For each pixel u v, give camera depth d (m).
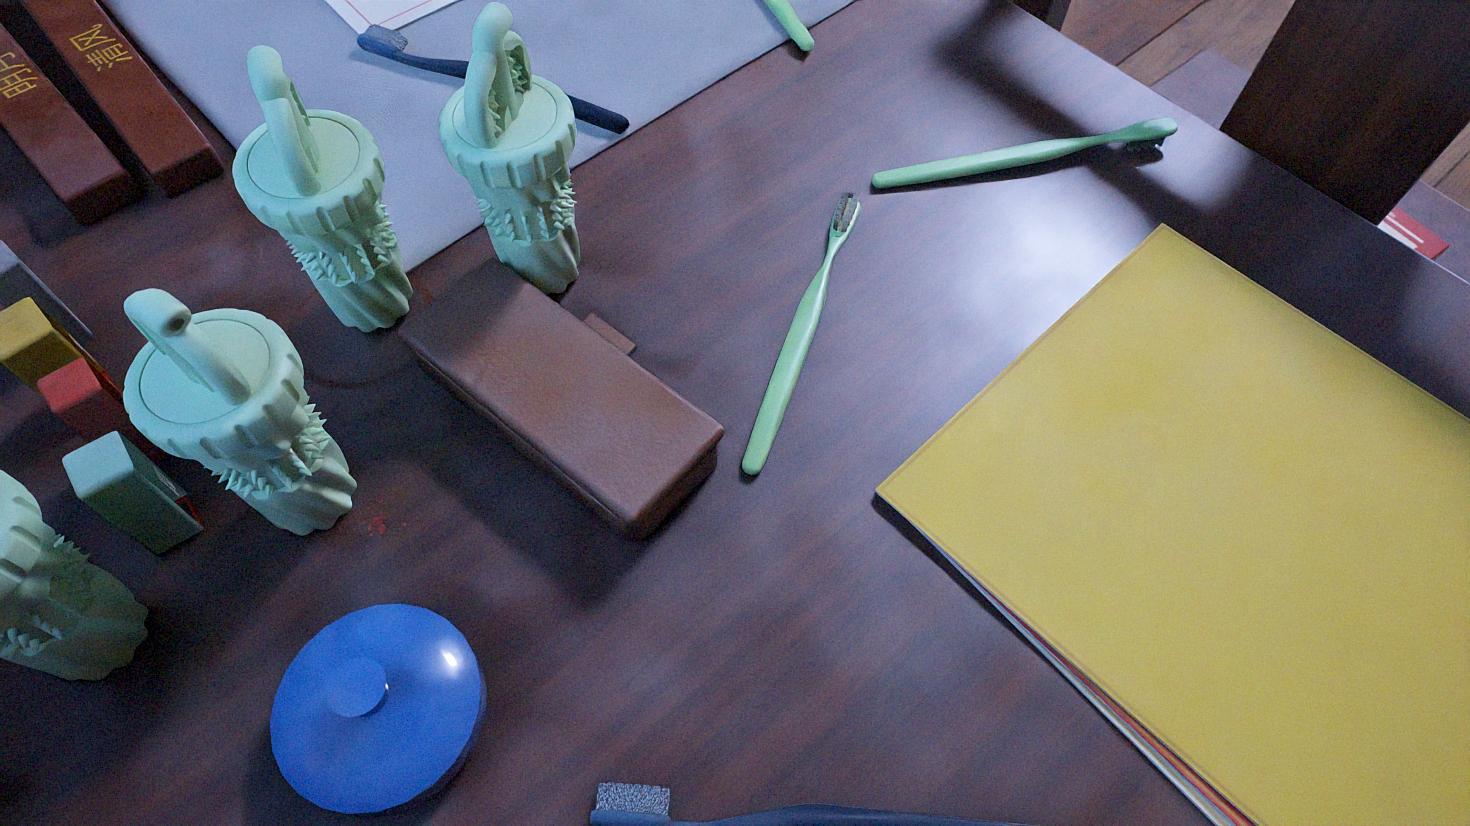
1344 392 0.464
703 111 0.572
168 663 0.395
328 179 0.392
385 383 0.468
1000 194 0.538
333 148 0.401
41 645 0.352
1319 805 0.365
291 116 0.366
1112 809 0.369
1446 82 0.527
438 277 0.504
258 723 0.383
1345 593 0.410
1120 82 0.589
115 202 0.521
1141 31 1.825
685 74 0.585
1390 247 0.520
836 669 0.397
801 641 0.403
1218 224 0.528
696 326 0.488
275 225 0.397
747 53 0.596
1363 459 0.444
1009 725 0.385
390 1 0.616
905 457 0.449
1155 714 0.382
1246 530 0.425
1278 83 0.603
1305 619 0.404
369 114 0.564
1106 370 0.469
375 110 0.566
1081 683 0.393
